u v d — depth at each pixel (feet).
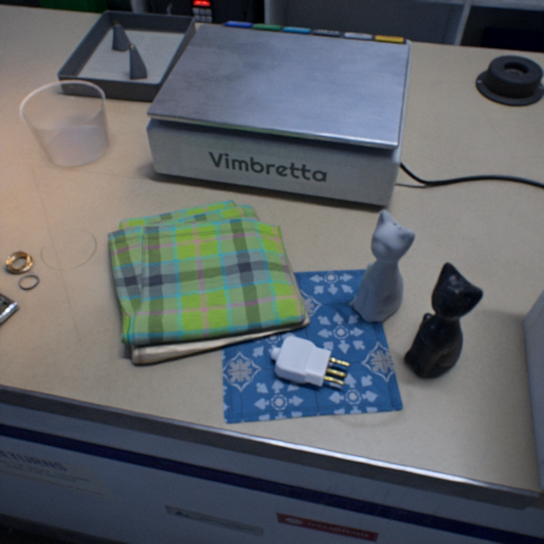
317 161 1.871
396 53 2.106
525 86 2.328
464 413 1.478
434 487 1.431
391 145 1.760
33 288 1.773
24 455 2.392
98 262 1.840
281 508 2.196
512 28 7.202
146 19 2.779
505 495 1.371
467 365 1.570
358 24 7.588
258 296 1.641
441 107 2.375
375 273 1.544
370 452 1.413
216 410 1.494
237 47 2.153
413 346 1.522
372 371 1.559
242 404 1.501
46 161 2.182
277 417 1.475
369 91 1.945
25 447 2.296
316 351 1.539
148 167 2.149
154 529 3.070
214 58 2.103
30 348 1.628
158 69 2.586
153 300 1.644
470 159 2.150
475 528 1.852
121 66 2.608
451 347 1.453
